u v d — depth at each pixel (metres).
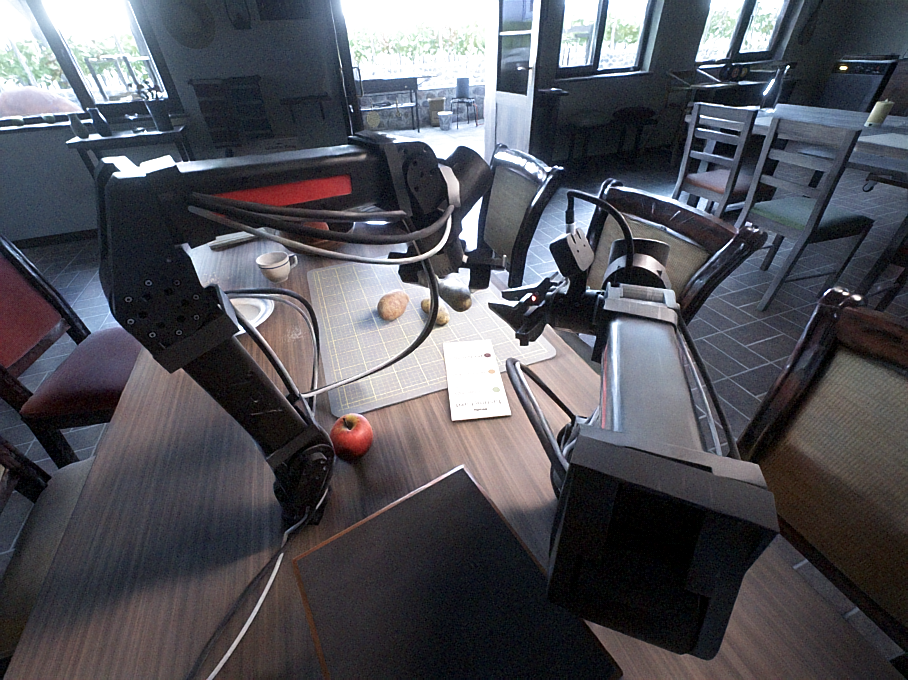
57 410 1.155
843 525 0.615
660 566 0.211
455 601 0.277
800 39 4.762
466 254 0.551
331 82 3.441
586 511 0.208
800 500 0.666
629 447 0.204
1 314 1.155
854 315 0.597
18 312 1.202
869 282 1.824
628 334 0.317
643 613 0.205
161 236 0.266
